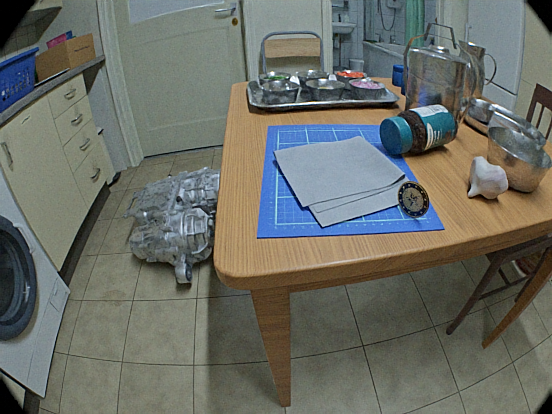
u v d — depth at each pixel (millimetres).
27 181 854
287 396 694
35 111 874
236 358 936
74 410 683
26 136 830
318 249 305
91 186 1437
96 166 1503
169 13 1492
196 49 1698
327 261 291
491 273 695
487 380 730
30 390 624
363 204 347
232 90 781
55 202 1070
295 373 885
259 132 534
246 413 773
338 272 296
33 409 593
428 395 753
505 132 417
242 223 341
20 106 742
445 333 931
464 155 456
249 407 790
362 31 3487
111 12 1351
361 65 3625
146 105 1889
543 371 656
